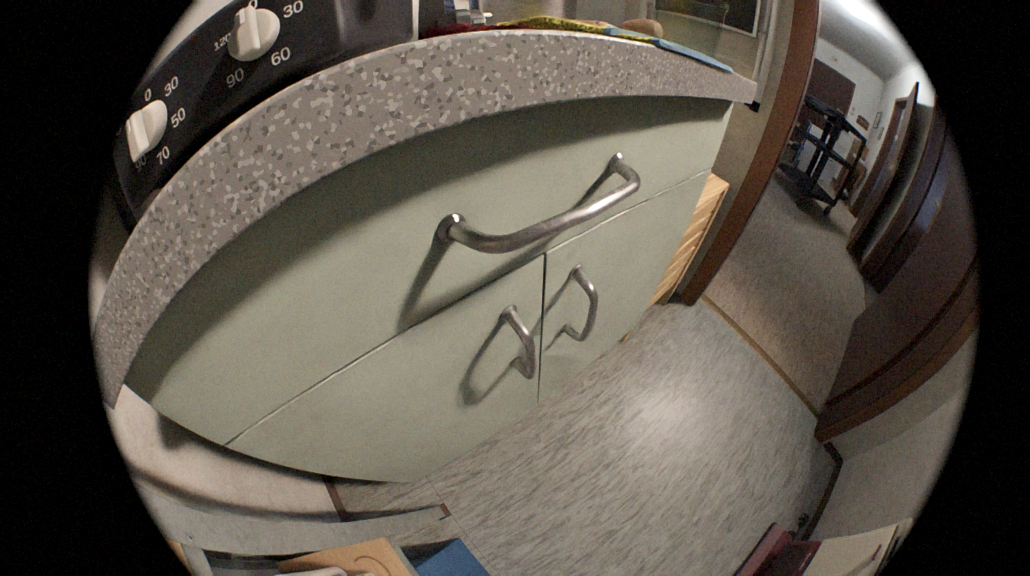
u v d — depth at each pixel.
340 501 0.558
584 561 0.512
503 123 0.141
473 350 0.291
